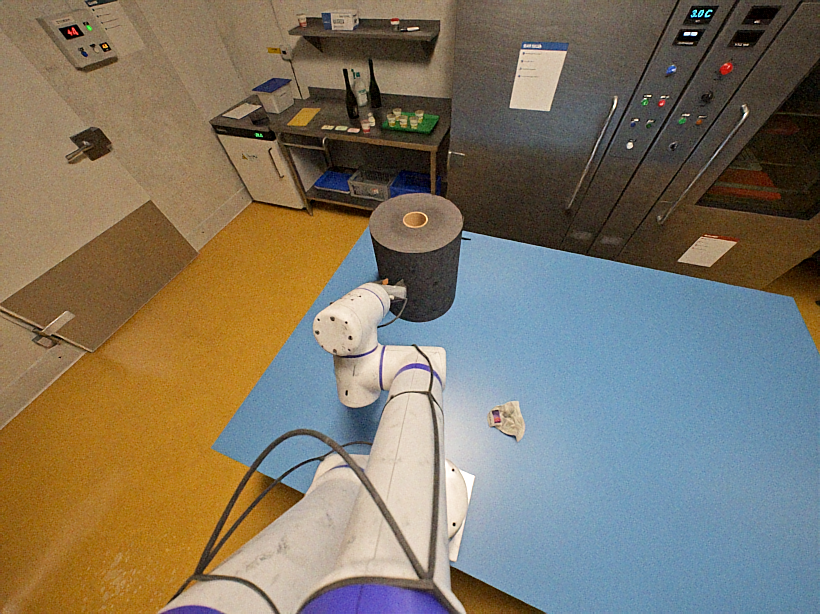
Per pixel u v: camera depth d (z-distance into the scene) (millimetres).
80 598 1419
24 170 1704
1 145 1611
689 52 1127
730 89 1168
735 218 1517
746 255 1642
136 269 2346
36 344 1994
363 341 582
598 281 1293
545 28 1203
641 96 1267
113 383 2074
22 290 1805
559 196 1722
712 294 1227
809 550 750
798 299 2245
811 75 1510
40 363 2022
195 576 253
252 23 2487
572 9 1140
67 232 1929
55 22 1705
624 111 1348
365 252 1466
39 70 1737
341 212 3138
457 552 765
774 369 1028
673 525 789
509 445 920
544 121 1455
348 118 2404
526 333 1154
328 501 447
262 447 948
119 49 2031
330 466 663
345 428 971
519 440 927
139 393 2021
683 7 1050
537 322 1182
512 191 1792
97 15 1899
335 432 965
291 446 946
